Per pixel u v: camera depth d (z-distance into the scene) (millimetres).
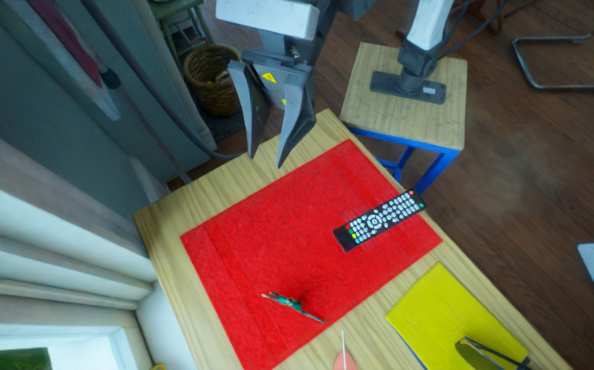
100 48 853
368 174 646
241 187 642
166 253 579
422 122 741
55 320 427
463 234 1342
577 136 1575
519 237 1331
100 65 673
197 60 1592
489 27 1941
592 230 1340
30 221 344
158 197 1195
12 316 365
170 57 1052
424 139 720
